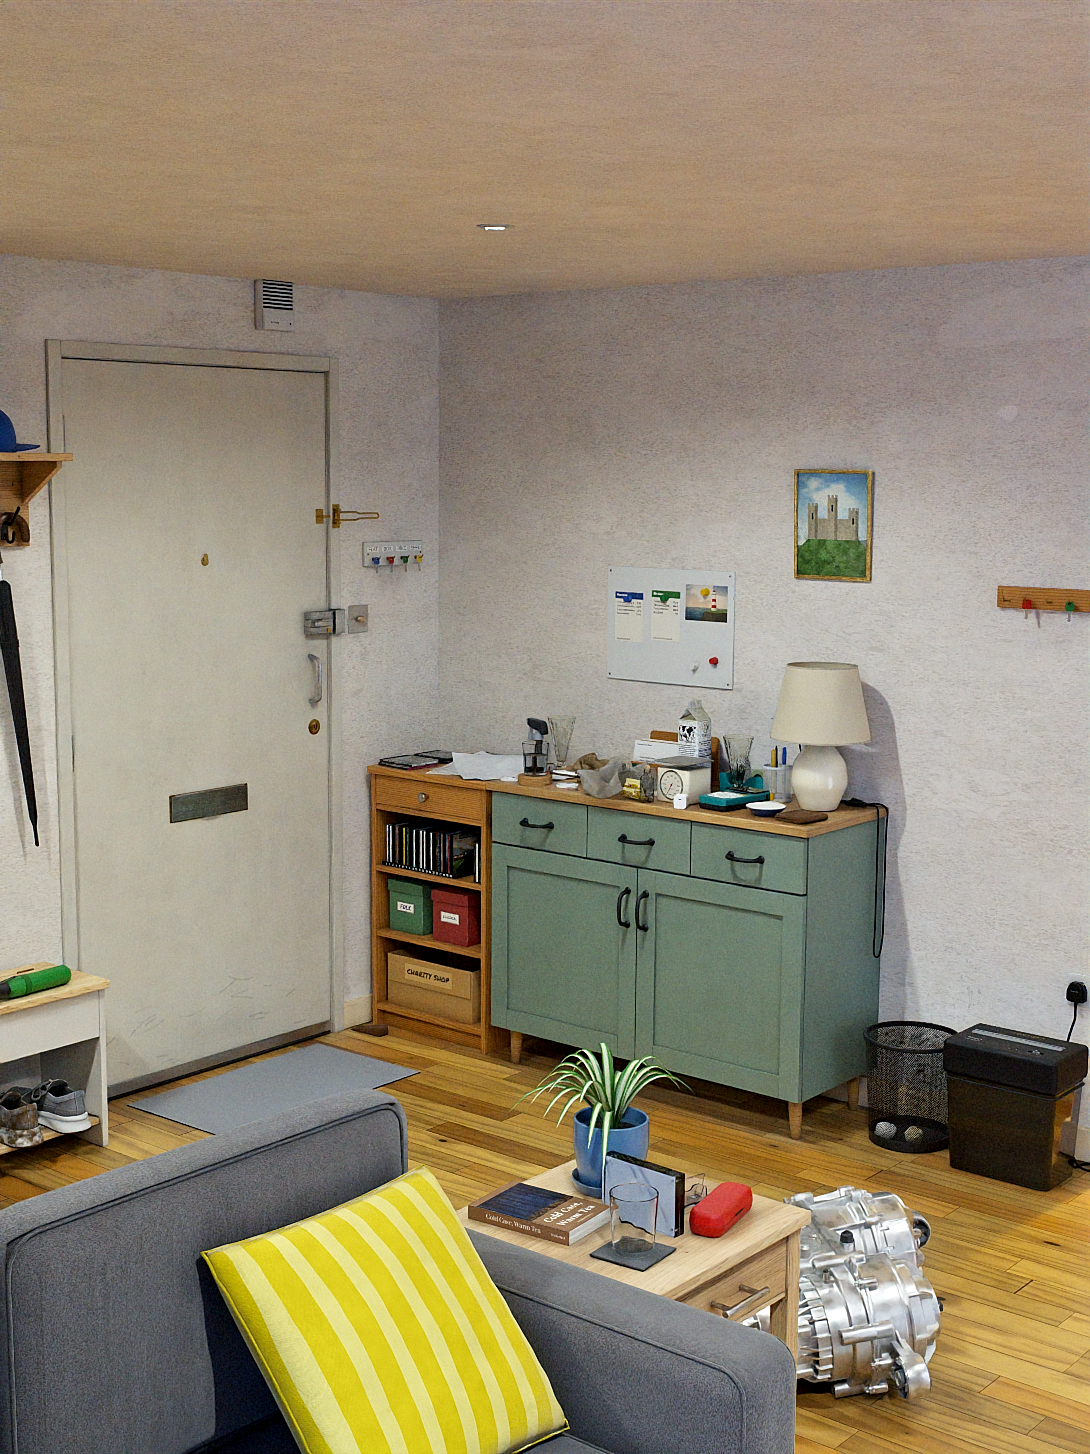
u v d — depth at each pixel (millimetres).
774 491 5320
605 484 5698
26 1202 2364
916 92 2663
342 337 5745
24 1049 4752
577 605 5814
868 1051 5011
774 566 5345
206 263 5014
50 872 5105
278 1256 2480
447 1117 5216
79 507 5067
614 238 4400
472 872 5848
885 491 5096
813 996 4990
